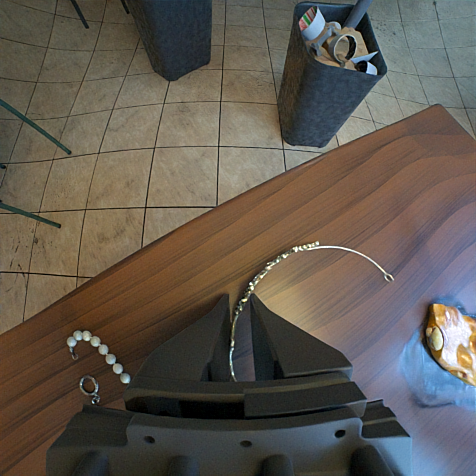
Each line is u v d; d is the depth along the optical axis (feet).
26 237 2.799
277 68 3.823
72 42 3.781
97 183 3.058
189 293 0.450
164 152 3.222
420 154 0.579
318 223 0.499
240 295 0.455
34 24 3.807
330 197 0.515
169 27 2.535
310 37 1.987
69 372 0.390
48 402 0.372
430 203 0.540
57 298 2.651
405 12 4.739
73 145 3.191
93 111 3.369
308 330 0.447
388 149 0.568
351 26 2.060
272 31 4.187
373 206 0.519
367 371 0.430
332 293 0.466
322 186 0.520
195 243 0.472
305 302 0.459
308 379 0.166
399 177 0.548
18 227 2.823
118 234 2.913
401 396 0.418
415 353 0.443
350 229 0.501
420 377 0.430
